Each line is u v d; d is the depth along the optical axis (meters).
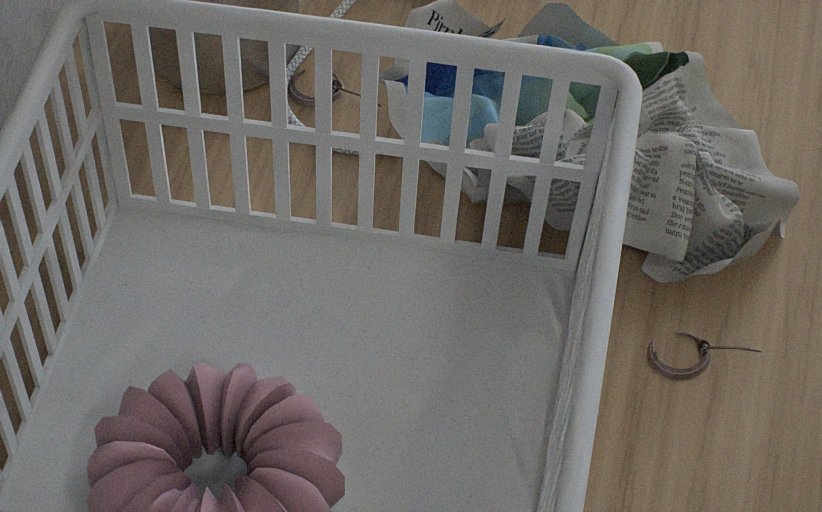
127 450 0.677
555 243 0.802
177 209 0.804
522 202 0.818
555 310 0.772
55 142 0.840
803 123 0.855
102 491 0.669
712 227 0.774
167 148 0.838
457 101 0.739
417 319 0.768
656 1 0.912
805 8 0.912
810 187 0.827
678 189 0.766
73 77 0.739
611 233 0.654
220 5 0.736
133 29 0.744
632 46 0.853
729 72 0.878
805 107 0.863
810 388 0.749
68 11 0.732
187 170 0.828
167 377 0.702
